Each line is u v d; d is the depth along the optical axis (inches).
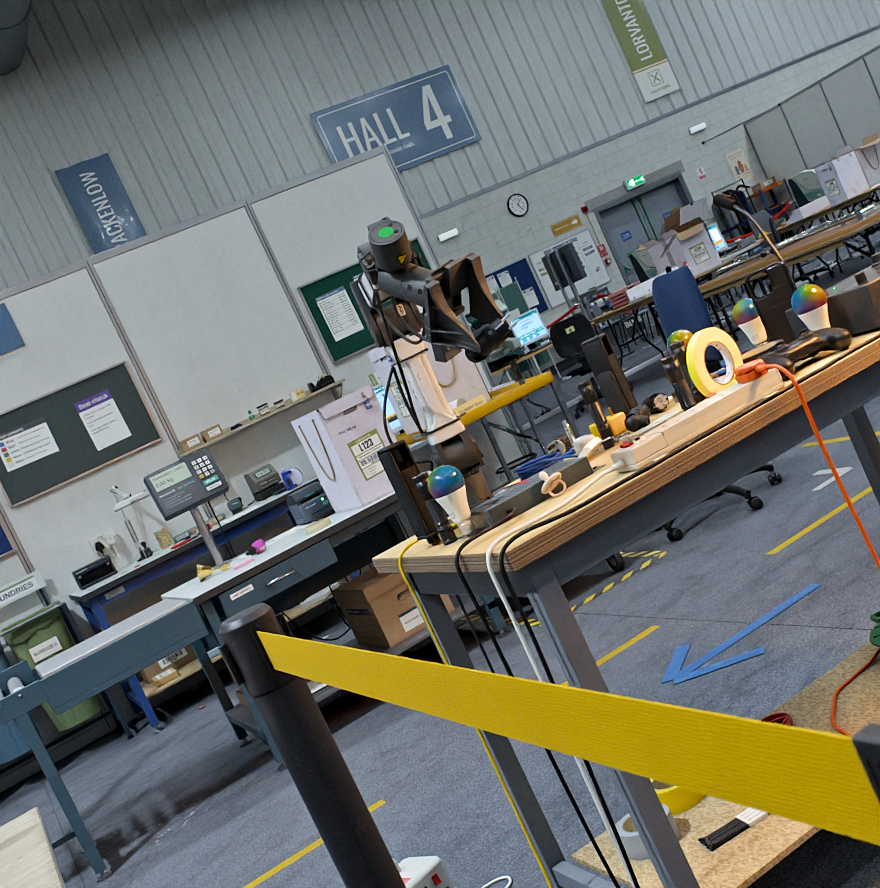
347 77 721.02
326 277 289.96
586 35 792.14
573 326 433.47
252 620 52.33
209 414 276.14
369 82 726.47
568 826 109.01
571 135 780.07
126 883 152.48
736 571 162.06
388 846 124.17
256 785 168.47
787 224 495.36
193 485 188.53
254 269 283.71
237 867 139.16
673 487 71.78
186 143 677.15
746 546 171.71
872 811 17.65
